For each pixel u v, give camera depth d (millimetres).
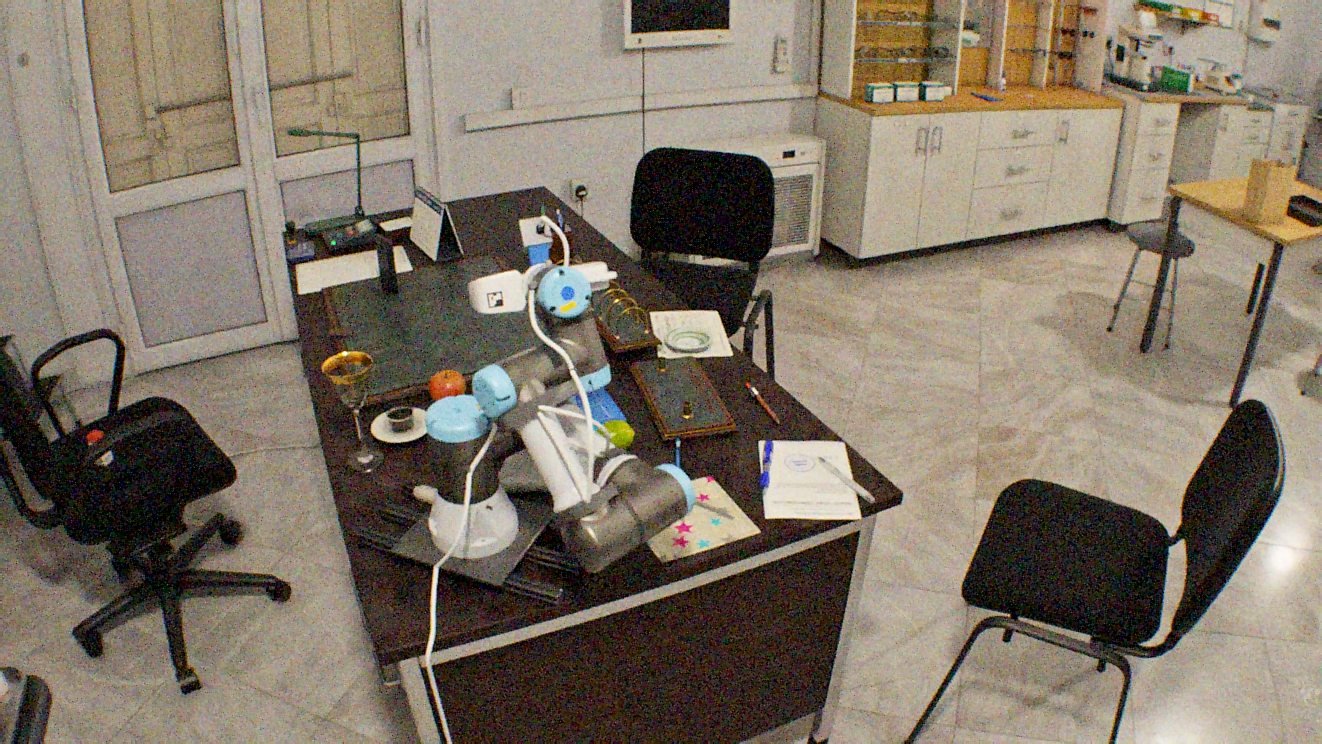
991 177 4149
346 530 1285
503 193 2703
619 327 1804
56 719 1680
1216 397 3075
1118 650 1468
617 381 1689
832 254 4268
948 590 2216
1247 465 1404
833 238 4160
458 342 1793
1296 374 3243
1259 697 1758
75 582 2121
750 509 1349
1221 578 1257
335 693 1886
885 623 2120
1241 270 4326
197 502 2494
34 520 1674
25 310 2846
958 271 4120
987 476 2662
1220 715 1732
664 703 1418
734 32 3607
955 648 2030
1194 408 3004
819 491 1387
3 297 2777
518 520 1279
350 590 2202
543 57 3389
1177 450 2758
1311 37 5755
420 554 1205
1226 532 1336
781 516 1331
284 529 2407
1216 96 4629
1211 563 1302
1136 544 1637
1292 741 1612
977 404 3045
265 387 3121
